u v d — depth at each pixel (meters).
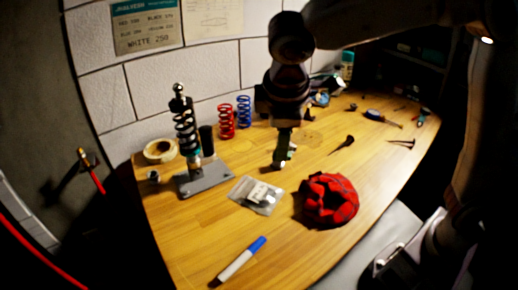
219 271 0.346
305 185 0.517
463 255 0.234
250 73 0.796
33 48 0.307
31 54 0.310
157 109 0.644
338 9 0.153
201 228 0.427
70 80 0.428
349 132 0.743
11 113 0.319
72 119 0.477
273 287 0.320
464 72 2.773
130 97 0.575
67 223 0.576
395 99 1.034
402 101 1.017
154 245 0.928
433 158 1.934
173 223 0.432
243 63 0.755
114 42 0.462
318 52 0.959
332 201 0.474
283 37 0.183
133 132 0.626
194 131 0.452
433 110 0.946
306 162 0.609
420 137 0.715
